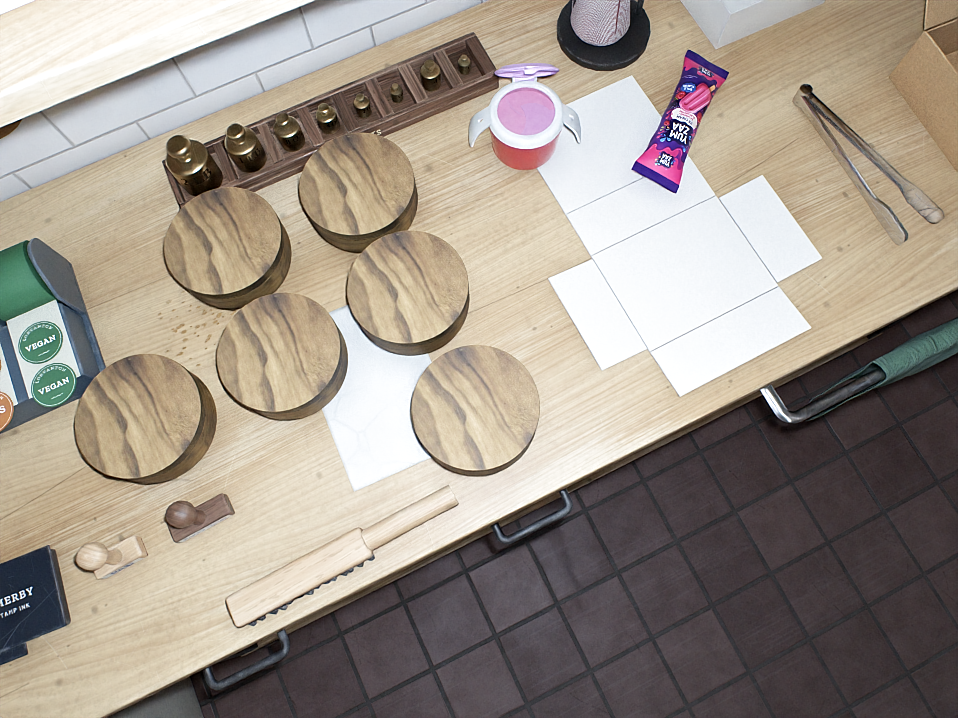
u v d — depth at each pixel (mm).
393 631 1543
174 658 697
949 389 1679
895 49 894
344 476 747
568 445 753
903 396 1676
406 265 742
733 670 1507
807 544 1580
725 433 1658
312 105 858
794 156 851
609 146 856
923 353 832
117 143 865
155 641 702
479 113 807
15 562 711
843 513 1599
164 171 862
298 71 896
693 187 837
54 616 695
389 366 782
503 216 834
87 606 713
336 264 820
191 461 716
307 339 720
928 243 814
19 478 753
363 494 742
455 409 696
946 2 795
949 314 1734
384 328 722
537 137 779
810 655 1512
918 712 1475
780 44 900
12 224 844
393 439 758
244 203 767
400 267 742
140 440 693
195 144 798
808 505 1605
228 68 841
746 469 1632
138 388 709
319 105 827
